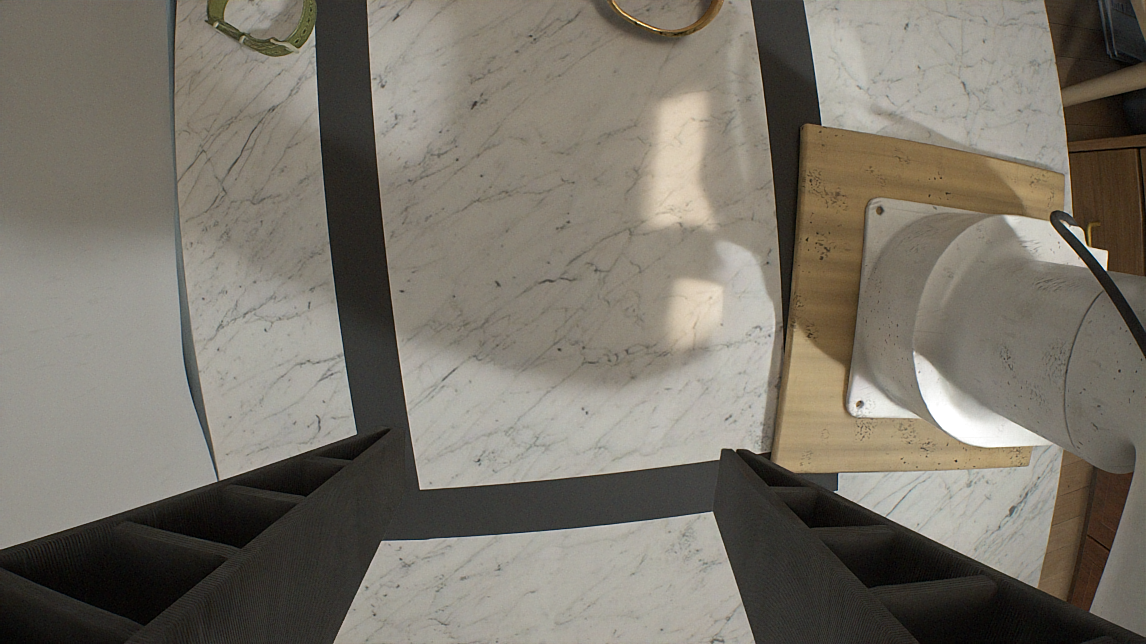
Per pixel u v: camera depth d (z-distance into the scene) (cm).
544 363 39.5
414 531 41.2
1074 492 119.8
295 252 38.9
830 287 37.4
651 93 37.2
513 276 38.8
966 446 38.5
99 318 30.7
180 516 5.8
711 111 37.2
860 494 40.2
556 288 38.9
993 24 35.5
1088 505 119.3
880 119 36.9
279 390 40.2
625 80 37.1
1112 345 17.7
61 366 27.2
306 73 37.4
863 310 36.5
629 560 41.2
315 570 6.3
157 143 36.4
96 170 30.1
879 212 36.6
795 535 6.4
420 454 40.5
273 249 38.9
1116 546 16.3
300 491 7.9
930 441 38.5
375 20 36.9
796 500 7.9
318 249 38.9
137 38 33.4
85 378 29.3
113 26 30.6
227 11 36.8
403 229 38.6
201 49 37.2
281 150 38.1
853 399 37.7
